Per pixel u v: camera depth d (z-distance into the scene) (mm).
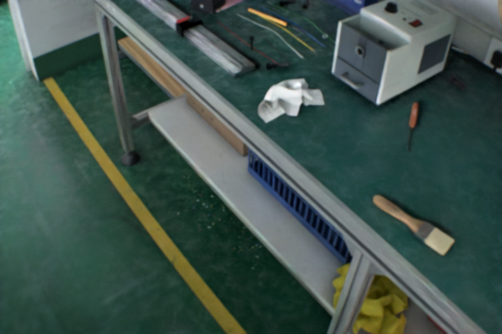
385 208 858
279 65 1161
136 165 2018
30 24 2207
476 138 1009
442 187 907
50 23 2276
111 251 1716
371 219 852
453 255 796
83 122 2206
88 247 1724
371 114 1054
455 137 1009
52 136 2138
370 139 998
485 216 856
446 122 1043
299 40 1259
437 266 781
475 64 1218
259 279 1652
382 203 864
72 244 1730
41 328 1484
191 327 1520
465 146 990
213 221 1824
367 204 876
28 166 2003
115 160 2037
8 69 2525
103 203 1872
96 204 1867
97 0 1488
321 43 1253
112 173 1984
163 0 1392
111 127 2183
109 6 1416
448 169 941
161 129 1866
